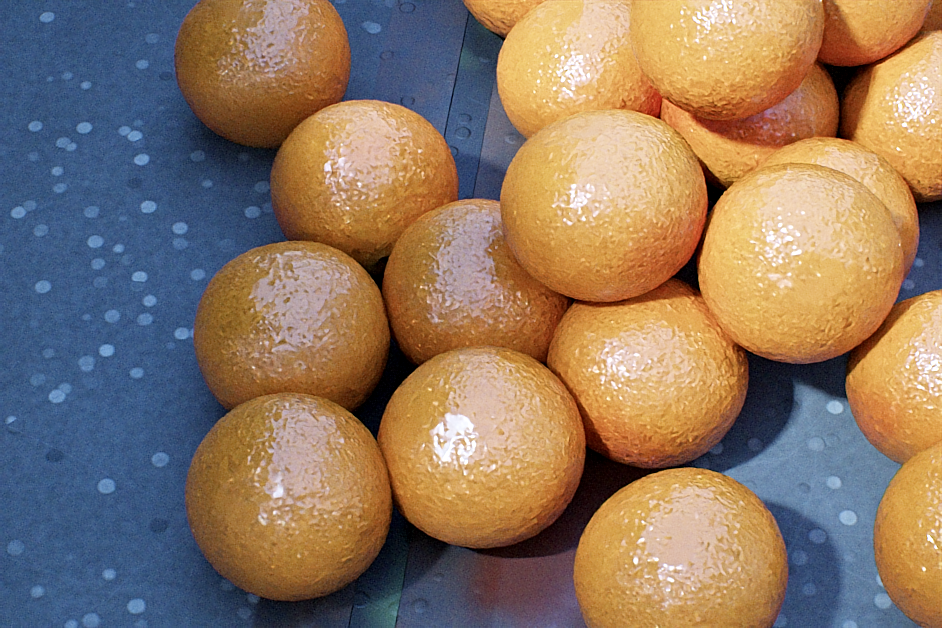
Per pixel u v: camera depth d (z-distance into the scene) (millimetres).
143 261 723
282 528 605
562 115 718
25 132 759
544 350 664
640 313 641
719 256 631
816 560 654
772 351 635
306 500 605
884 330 646
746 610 592
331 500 607
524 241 630
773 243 621
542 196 622
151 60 782
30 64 780
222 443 618
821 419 686
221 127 729
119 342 702
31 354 699
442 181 689
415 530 659
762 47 653
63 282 717
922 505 608
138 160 751
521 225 629
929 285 721
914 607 614
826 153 678
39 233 730
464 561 652
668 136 632
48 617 638
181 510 662
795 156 681
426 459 619
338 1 801
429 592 645
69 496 665
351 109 686
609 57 712
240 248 727
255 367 643
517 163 638
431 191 685
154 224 733
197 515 620
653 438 640
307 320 643
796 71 665
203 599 643
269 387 643
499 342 654
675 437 640
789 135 703
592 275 625
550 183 622
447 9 799
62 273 720
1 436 678
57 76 776
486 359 628
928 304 644
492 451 615
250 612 640
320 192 676
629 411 635
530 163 631
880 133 708
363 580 648
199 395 689
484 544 632
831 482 671
